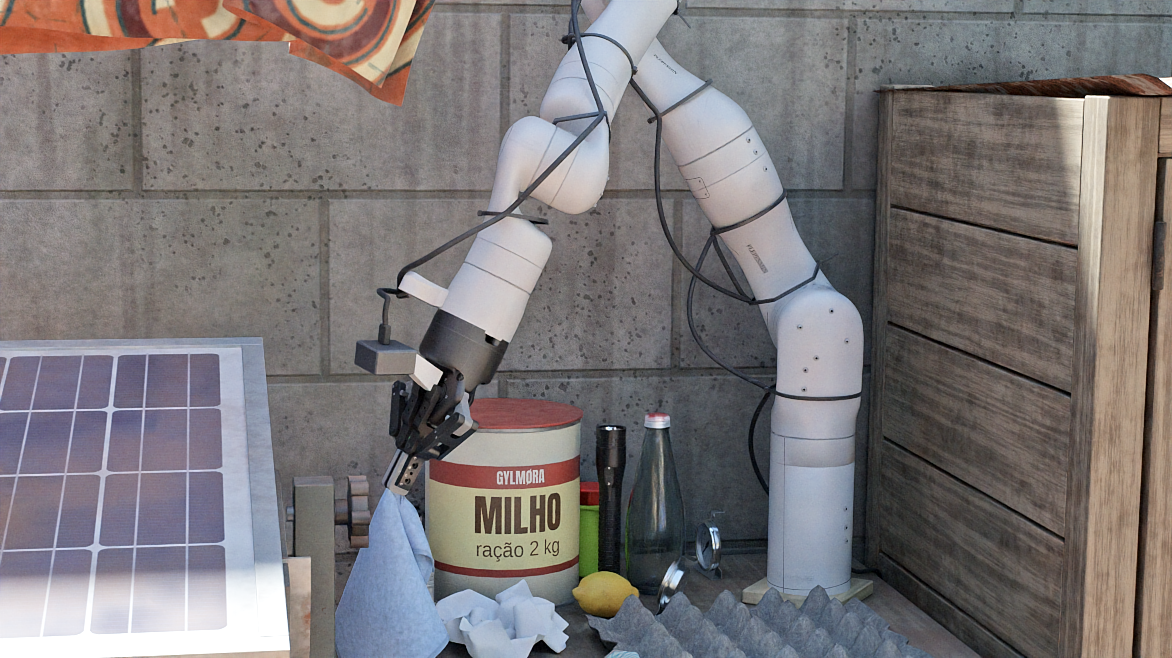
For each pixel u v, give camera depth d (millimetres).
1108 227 1769
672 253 2343
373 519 1881
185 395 1933
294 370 2280
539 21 2277
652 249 2338
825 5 2336
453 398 1849
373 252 2278
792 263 2181
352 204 2267
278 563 1598
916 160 2227
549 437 2124
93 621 1501
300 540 1783
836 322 2120
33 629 1484
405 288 1852
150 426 1857
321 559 1788
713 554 2277
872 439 2387
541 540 2133
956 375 2117
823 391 2131
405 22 1407
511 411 2189
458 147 2280
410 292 1851
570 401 2345
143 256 2232
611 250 2329
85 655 1445
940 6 2362
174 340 2063
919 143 2216
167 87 2212
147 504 1698
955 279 2116
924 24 2361
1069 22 2394
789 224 2170
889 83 2363
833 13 2339
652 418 2199
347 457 2305
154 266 2235
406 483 1873
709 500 2393
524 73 2282
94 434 1833
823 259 2378
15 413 1870
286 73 2233
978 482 2060
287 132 2242
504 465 2111
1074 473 1831
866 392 2411
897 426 2300
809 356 2124
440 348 1853
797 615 2026
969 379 2081
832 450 2142
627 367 2352
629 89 2307
